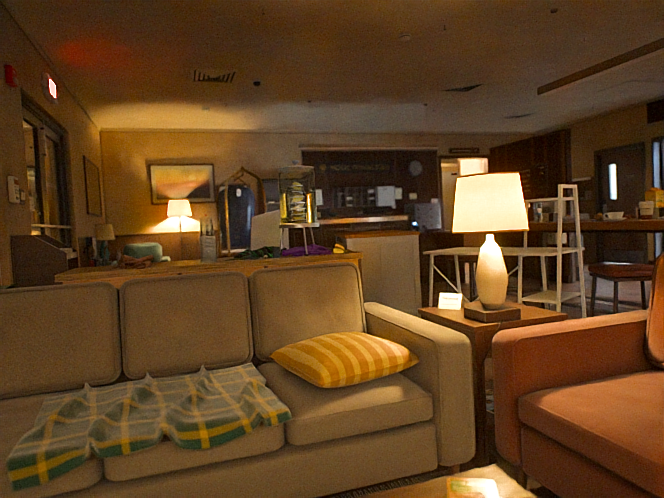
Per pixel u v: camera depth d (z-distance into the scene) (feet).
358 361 5.393
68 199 17.901
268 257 8.005
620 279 9.004
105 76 17.417
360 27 14.237
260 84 18.758
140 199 26.430
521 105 25.674
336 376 5.194
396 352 5.666
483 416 6.244
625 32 15.786
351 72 18.470
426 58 17.311
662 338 5.485
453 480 3.534
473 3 13.029
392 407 5.174
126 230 26.251
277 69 17.653
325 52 16.162
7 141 11.074
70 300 6.031
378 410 5.123
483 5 13.187
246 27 13.807
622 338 5.756
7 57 11.476
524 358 5.335
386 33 14.799
